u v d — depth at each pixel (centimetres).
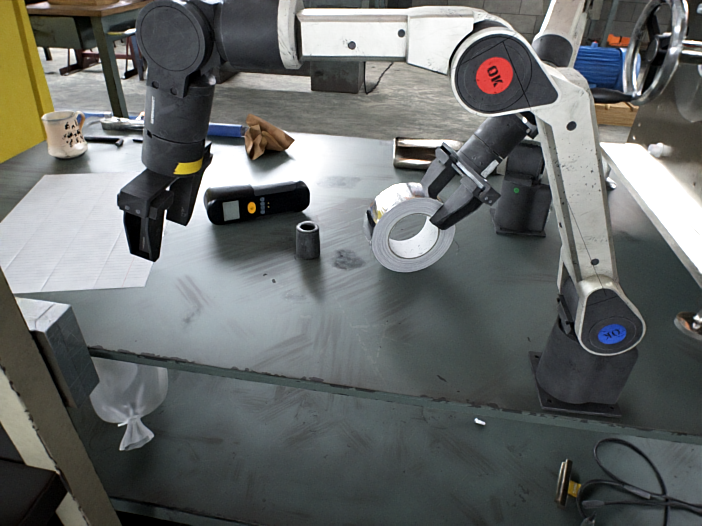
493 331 64.6
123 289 69.8
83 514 62.7
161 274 73.1
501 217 87.0
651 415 53.6
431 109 356.8
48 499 55.7
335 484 91.3
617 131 329.1
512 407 54.1
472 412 58.8
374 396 60.0
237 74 428.8
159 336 61.9
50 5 176.4
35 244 78.9
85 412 103.0
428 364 59.3
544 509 88.1
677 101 78.2
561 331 51.6
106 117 124.6
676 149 79.3
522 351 61.6
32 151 111.9
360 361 59.4
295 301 68.7
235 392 108.9
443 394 55.4
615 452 98.5
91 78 406.2
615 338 46.8
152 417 102.6
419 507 88.0
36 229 82.8
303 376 57.1
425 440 99.9
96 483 64.9
